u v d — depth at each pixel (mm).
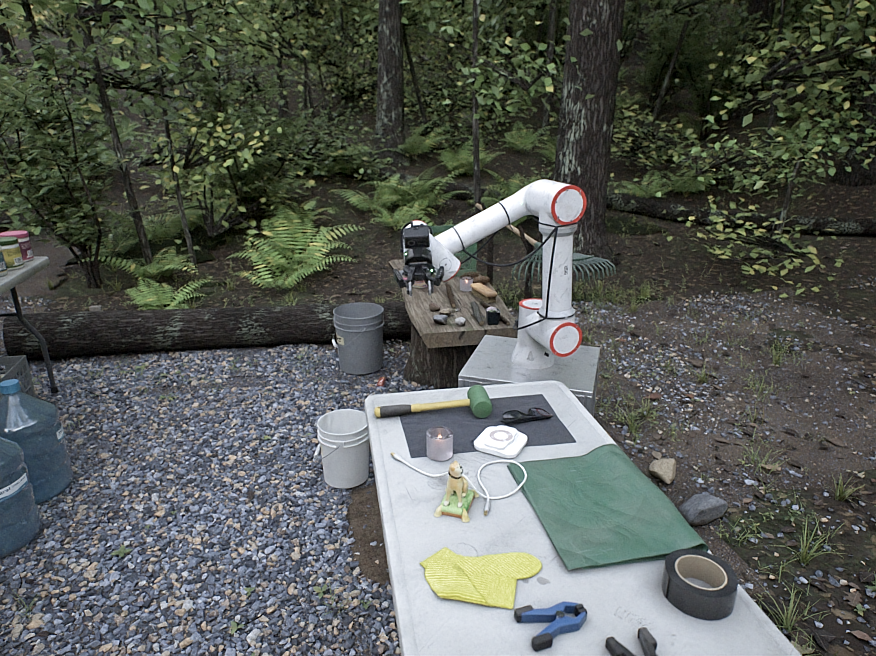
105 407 3322
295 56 8519
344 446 2535
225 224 5954
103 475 2735
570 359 2187
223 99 6083
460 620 1029
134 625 1960
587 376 2053
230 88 5555
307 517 2442
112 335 3854
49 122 4508
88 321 3847
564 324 1928
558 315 1922
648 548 1169
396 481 1397
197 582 2128
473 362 2161
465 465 1457
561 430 1609
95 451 2912
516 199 1922
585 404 1970
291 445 2943
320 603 2041
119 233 6416
